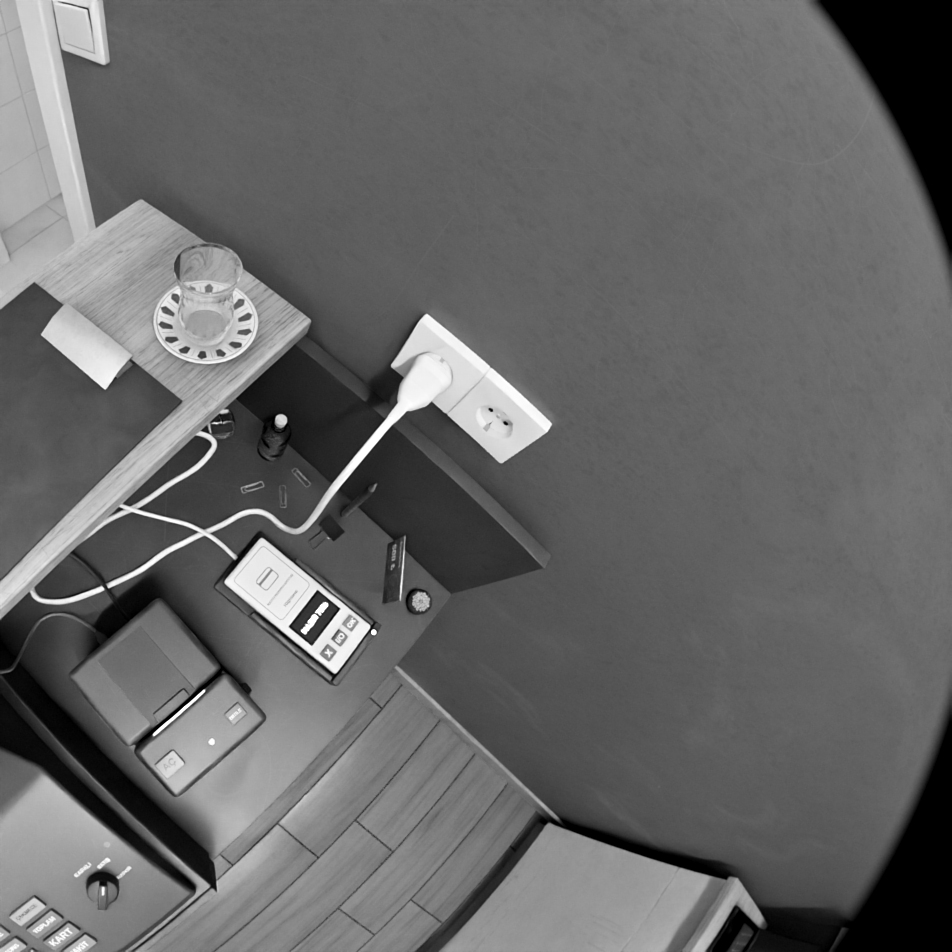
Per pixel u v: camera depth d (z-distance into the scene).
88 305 0.523
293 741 0.609
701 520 0.301
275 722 0.617
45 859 0.425
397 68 0.261
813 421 0.171
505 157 0.257
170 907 0.434
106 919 0.421
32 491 0.456
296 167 0.399
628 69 0.152
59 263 0.542
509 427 0.429
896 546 0.122
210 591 0.669
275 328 0.515
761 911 0.390
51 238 1.822
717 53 0.100
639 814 0.690
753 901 0.415
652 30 0.122
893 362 0.094
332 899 1.142
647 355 0.269
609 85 0.168
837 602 0.190
